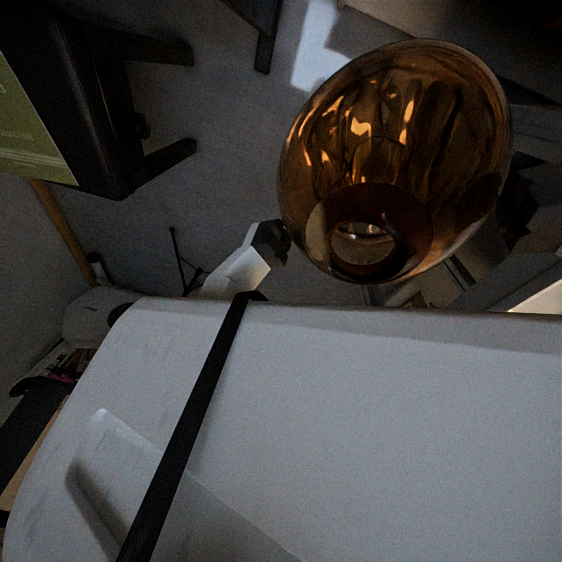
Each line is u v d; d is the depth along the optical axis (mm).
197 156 889
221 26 615
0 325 1119
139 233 1260
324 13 569
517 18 484
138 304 85
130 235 1284
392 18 511
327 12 567
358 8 510
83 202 1157
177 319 67
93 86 381
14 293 1137
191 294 1643
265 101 723
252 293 65
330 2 555
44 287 1293
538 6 426
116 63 429
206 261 1346
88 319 1313
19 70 355
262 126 776
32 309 1262
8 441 589
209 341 55
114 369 68
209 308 64
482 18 491
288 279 1349
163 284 1604
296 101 710
